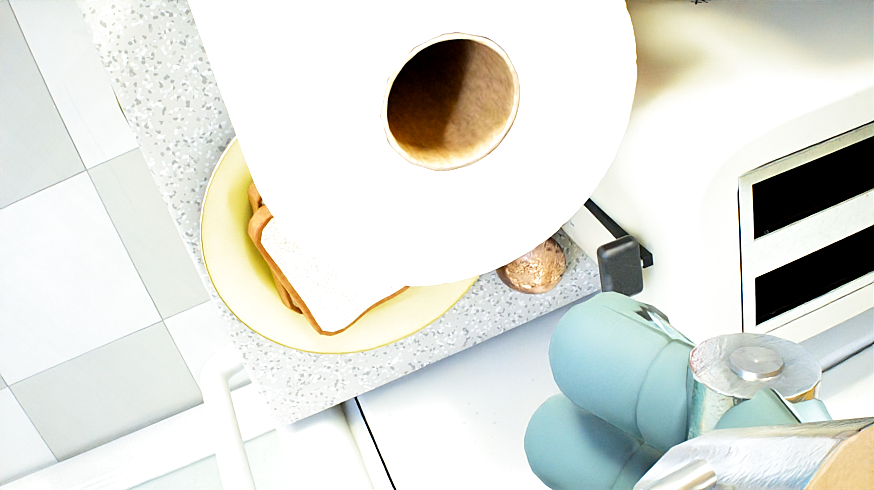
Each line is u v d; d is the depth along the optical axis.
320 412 0.708
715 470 0.056
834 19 0.511
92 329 1.636
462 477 0.624
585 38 0.292
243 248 0.594
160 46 0.535
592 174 0.317
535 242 0.323
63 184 1.498
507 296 0.692
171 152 0.567
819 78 0.468
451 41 0.342
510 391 0.674
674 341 0.116
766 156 0.460
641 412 0.115
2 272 1.534
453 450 0.645
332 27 0.268
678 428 0.111
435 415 0.675
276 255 0.577
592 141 0.311
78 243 1.554
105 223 1.552
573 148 0.310
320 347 0.642
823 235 0.498
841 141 0.470
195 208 0.589
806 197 0.501
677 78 0.497
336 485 0.647
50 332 1.614
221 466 0.736
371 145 0.289
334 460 0.666
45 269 1.557
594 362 0.121
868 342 0.617
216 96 0.559
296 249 0.582
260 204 0.569
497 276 0.681
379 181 0.295
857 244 0.547
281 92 0.272
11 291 1.555
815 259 0.546
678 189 0.467
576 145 0.310
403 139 0.310
